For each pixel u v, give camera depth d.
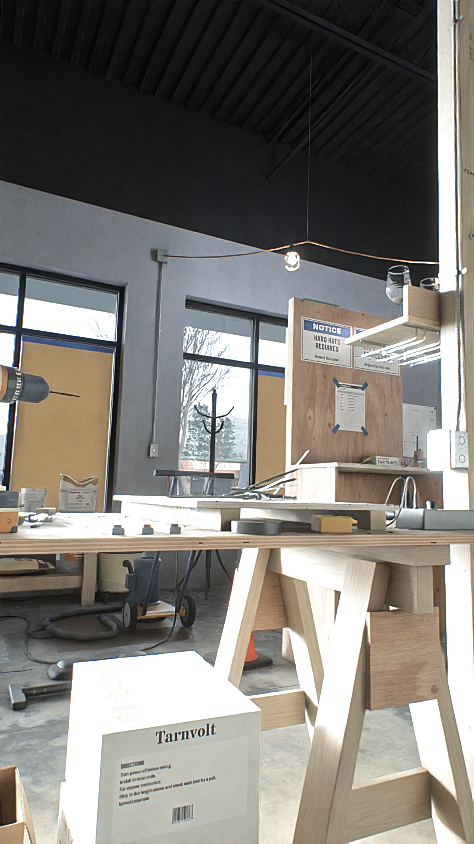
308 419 3.010
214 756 0.927
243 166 5.558
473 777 1.419
